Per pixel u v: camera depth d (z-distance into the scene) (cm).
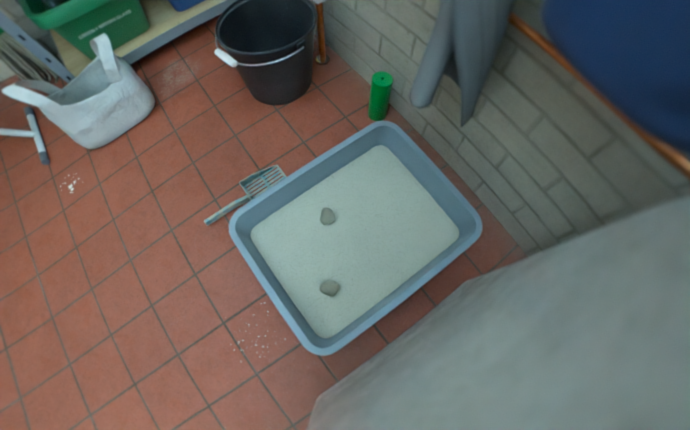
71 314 75.9
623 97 26.3
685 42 20.6
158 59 105.4
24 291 77.8
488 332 31.4
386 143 86.4
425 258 77.0
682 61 21.2
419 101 55.8
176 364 72.5
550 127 52.1
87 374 71.0
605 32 24.3
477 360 26.8
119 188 88.2
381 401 35.0
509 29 46.8
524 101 53.8
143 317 76.1
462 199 74.5
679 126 24.4
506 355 23.3
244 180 85.3
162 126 95.1
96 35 86.9
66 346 73.1
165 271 80.2
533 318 25.7
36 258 81.1
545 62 45.1
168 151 92.0
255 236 79.4
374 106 88.0
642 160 40.4
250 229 79.4
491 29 39.6
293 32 92.1
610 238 26.7
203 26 110.5
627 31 22.9
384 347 74.3
